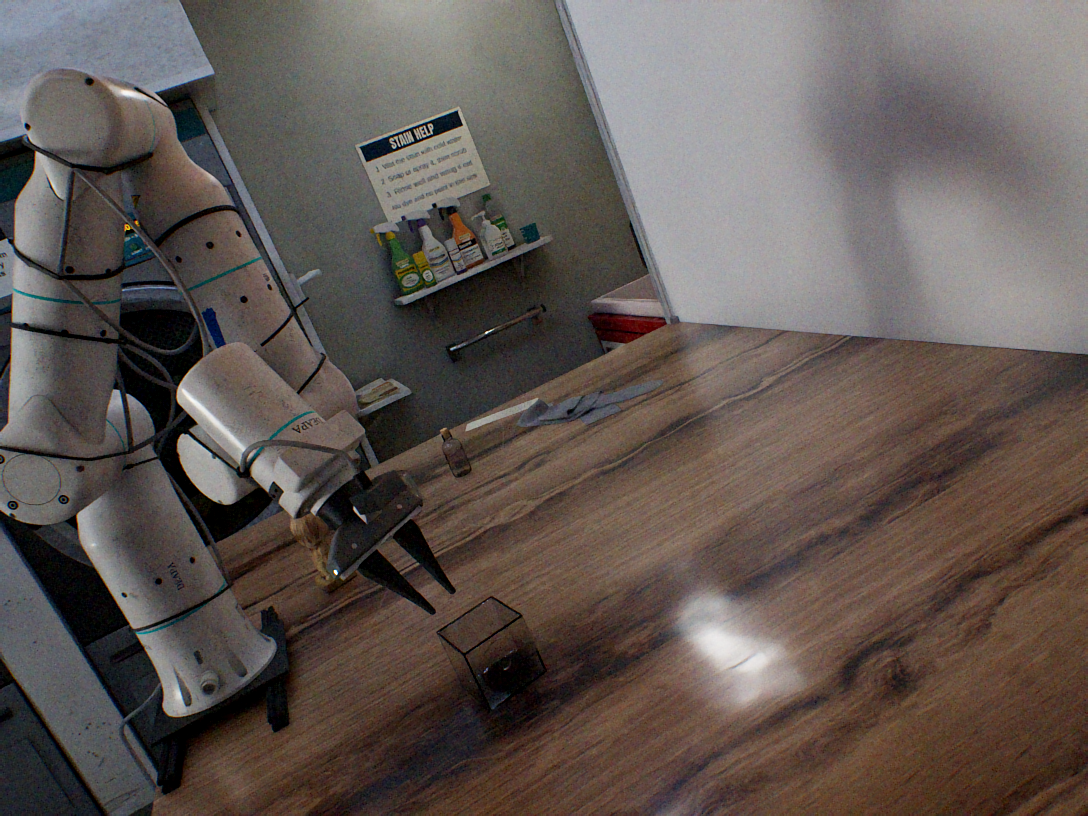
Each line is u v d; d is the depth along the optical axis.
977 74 1.101
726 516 1.096
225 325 0.984
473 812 0.758
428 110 3.055
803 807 0.629
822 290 1.590
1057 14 0.977
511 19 3.117
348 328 3.060
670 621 0.920
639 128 1.930
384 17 2.957
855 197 1.400
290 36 2.858
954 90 1.142
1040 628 0.708
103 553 1.044
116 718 2.553
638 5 1.717
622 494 1.289
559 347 3.367
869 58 1.246
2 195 2.278
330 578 1.374
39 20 2.140
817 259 1.562
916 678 0.707
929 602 0.790
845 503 1.014
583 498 1.332
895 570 0.855
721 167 1.707
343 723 0.981
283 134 2.892
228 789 0.945
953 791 0.595
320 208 2.968
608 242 3.380
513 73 3.147
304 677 1.125
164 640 1.079
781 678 0.769
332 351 3.051
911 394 1.232
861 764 0.646
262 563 1.636
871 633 0.780
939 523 0.903
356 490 0.908
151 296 2.399
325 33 2.896
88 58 2.187
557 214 3.286
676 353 1.914
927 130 1.210
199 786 0.974
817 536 0.969
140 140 0.907
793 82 1.411
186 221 0.944
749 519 1.066
